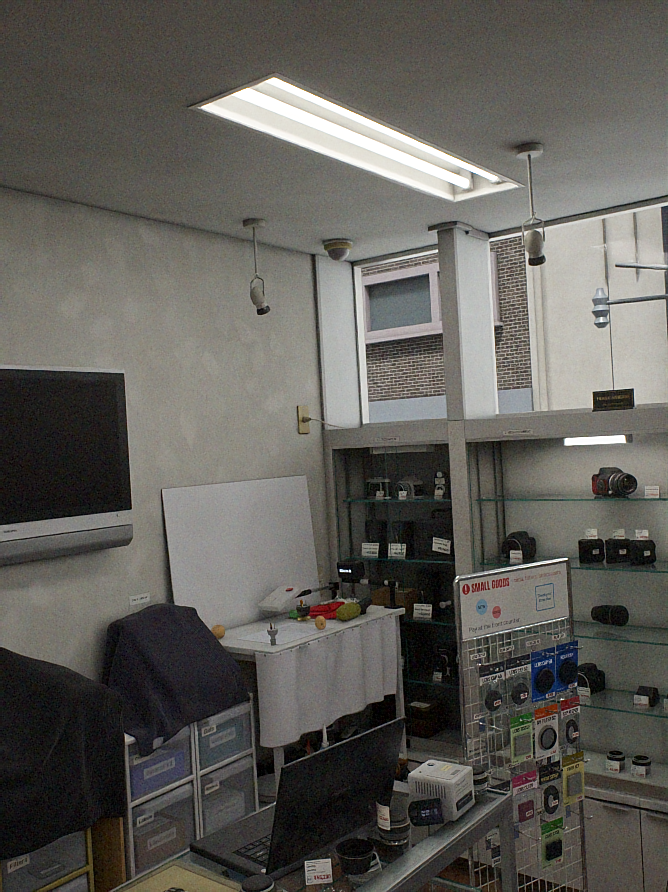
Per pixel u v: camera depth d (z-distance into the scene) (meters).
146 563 3.066
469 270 3.534
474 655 2.177
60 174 2.590
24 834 2.223
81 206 2.910
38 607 2.722
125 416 2.893
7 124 2.183
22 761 2.264
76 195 2.806
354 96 2.128
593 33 1.860
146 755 2.536
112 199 2.872
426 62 1.958
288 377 3.710
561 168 2.805
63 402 2.705
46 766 2.311
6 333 2.673
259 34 1.781
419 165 2.793
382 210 3.196
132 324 3.059
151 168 2.581
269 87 2.282
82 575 2.854
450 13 1.737
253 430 3.526
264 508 3.537
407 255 3.903
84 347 2.896
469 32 1.824
